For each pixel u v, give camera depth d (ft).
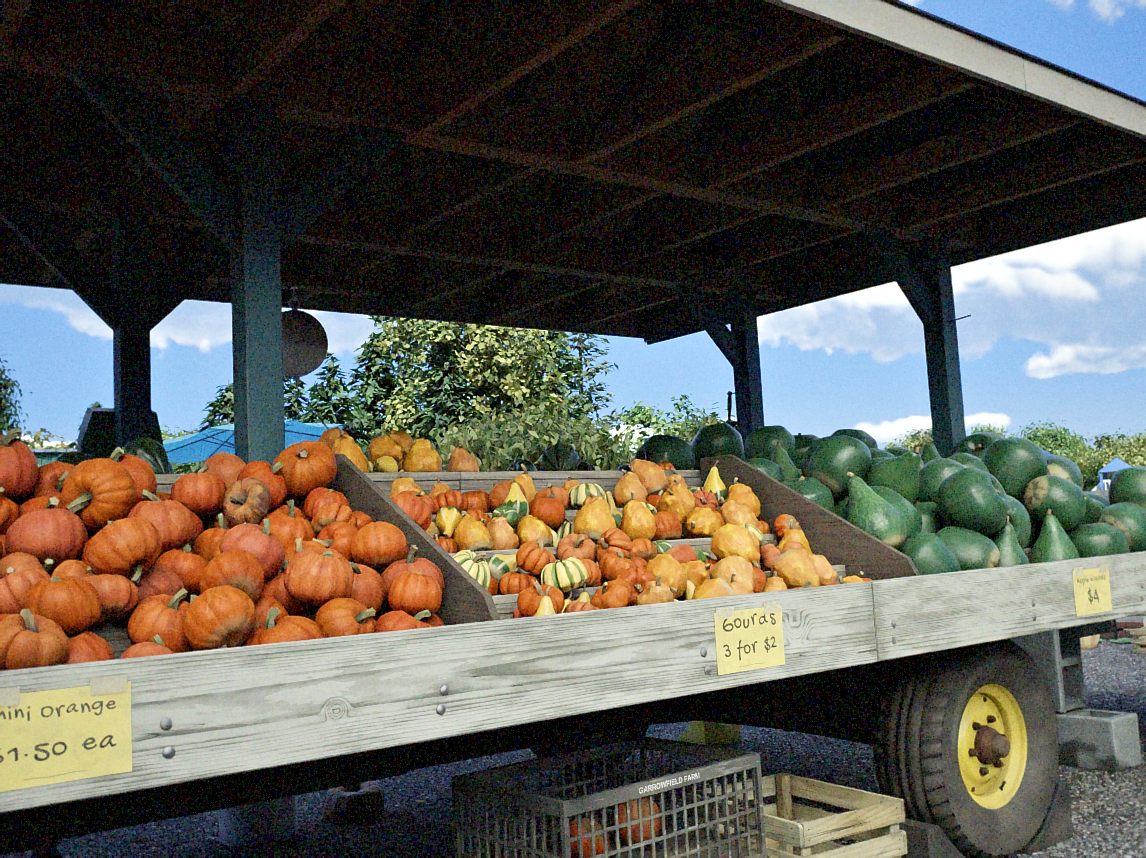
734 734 17.014
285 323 13.725
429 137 9.381
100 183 10.832
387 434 9.936
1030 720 10.891
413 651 6.063
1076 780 13.403
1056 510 11.141
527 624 6.531
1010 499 10.493
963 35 8.509
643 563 8.466
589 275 14.684
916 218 12.992
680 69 14.999
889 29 7.925
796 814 10.150
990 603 9.372
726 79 8.664
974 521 9.971
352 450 9.009
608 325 19.075
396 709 5.963
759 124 16.491
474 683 6.271
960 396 13.505
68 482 6.526
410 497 7.990
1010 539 10.125
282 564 6.498
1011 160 13.871
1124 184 12.662
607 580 8.277
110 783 5.059
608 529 8.456
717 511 9.917
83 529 6.391
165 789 9.058
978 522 9.966
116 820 8.765
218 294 14.980
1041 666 14.551
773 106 16.282
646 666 7.038
